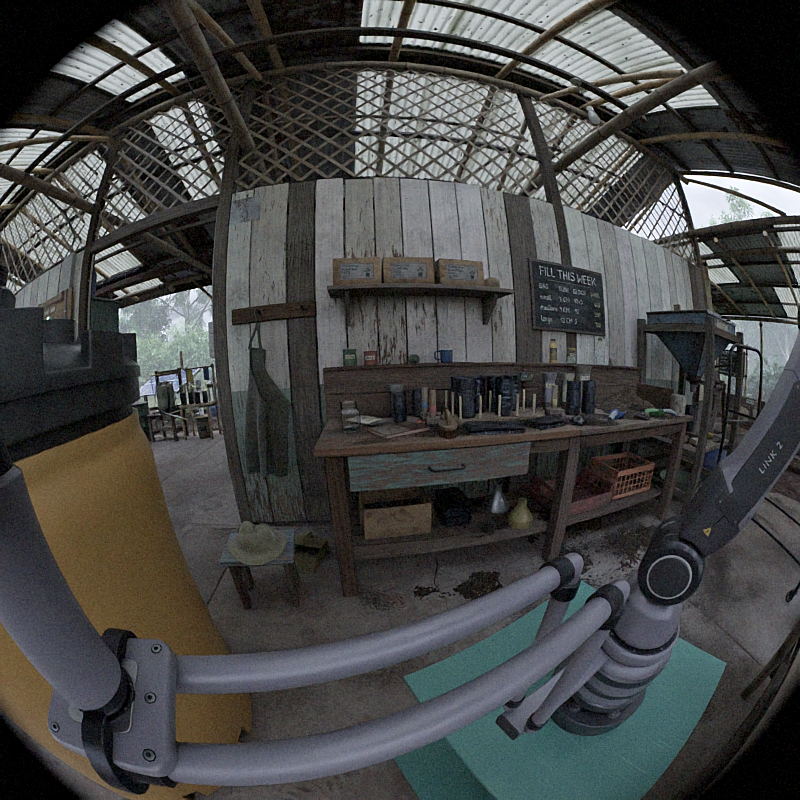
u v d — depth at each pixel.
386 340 1.689
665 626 0.208
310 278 1.568
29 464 0.204
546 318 1.739
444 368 1.614
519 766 0.219
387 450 1.095
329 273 1.574
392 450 1.097
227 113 0.893
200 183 2.354
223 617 1.048
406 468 1.124
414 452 1.115
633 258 1.723
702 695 0.158
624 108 0.662
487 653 0.490
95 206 1.165
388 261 1.418
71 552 0.245
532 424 1.239
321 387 1.705
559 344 1.803
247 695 0.657
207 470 2.891
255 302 1.559
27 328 0.181
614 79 0.543
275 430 1.660
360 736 0.062
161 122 1.276
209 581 1.274
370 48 1.046
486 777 0.213
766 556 0.641
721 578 0.759
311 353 1.660
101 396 0.364
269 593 1.250
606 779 0.120
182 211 1.353
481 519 1.554
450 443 1.115
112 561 0.326
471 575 1.365
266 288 1.550
